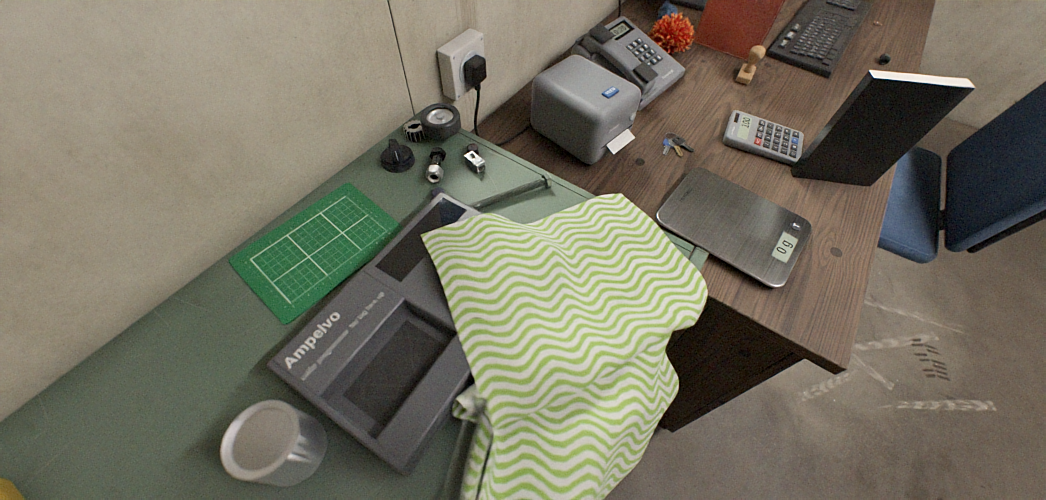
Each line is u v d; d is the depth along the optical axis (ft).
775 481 3.723
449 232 1.572
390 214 1.820
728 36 3.237
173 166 1.370
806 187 2.500
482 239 1.538
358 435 1.167
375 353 1.378
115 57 1.120
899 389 4.218
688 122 2.832
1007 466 3.827
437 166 1.894
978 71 6.196
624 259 1.701
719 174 2.550
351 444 1.290
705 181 2.432
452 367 1.284
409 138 2.094
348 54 1.709
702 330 2.408
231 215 1.629
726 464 3.795
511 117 2.828
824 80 3.148
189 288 1.593
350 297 1.416
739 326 2.190
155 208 1.387
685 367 2.810
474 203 1.819
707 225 2.242
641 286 1.629
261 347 1.464
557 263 1.528
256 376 1.405
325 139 1.822
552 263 1.515
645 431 1.448
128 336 1.478
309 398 1.224
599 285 1.625
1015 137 3.240
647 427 1.445
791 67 3.242
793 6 3.822
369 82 1.869
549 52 3.134
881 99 2.062
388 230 1.760
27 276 1.194
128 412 1.332
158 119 1.271
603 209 1.848
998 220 2.990
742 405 4.099
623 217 1.824
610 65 2.921
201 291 1.586
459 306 1.383
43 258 1.204
